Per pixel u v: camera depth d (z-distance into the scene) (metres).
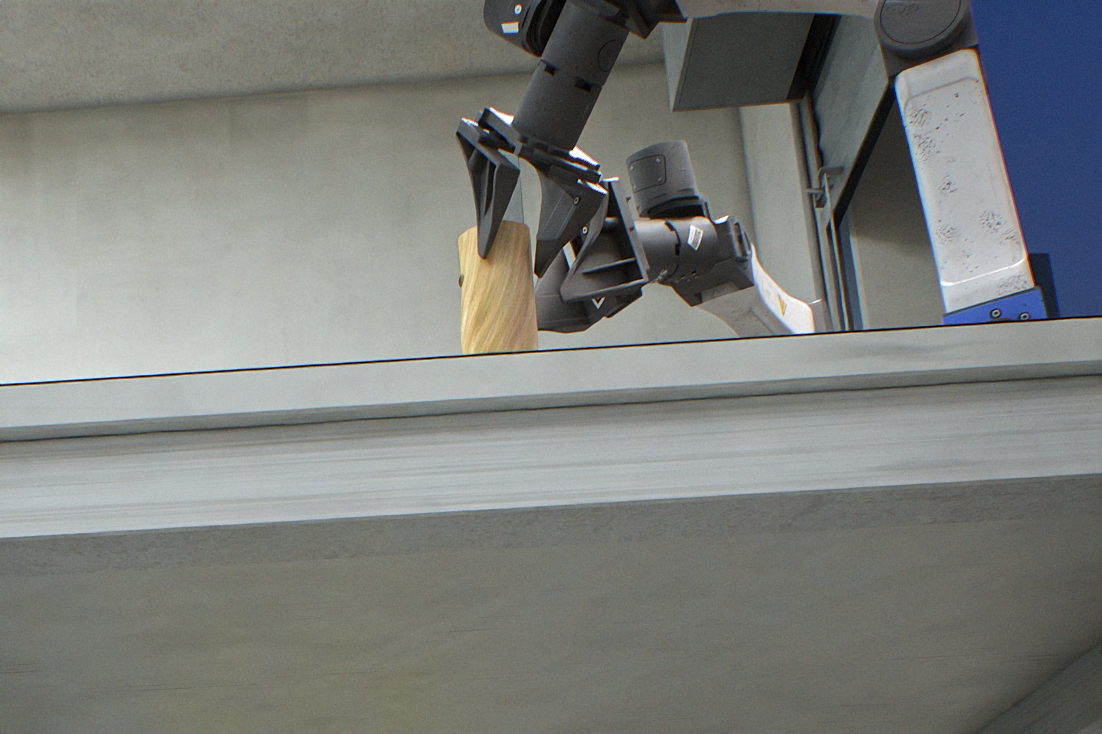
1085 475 0.690
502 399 0.705
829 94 3.091
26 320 3.963
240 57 3.948
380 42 3.916
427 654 1.069
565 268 1.475
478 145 1.344
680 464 0.701
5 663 1.050
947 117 1.134
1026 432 0.697
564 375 0.705
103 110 4.111
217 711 1.186
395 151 4.020
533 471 0.704
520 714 1.231
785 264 3.609
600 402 0.710
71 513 0.711
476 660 1.087
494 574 0.922
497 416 0.712
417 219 3.964
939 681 1.188
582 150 3.984
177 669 1.079
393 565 0.901
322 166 4.023
